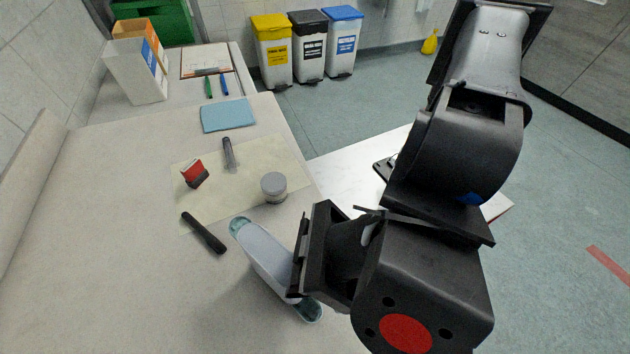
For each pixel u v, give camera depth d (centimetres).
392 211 16.4
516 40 21.3
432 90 37.1
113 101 84.4
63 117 68.1
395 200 15.0
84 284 40.4
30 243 45.1
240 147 62.2
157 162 58.8
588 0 184.8
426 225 14.4
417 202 15.4
